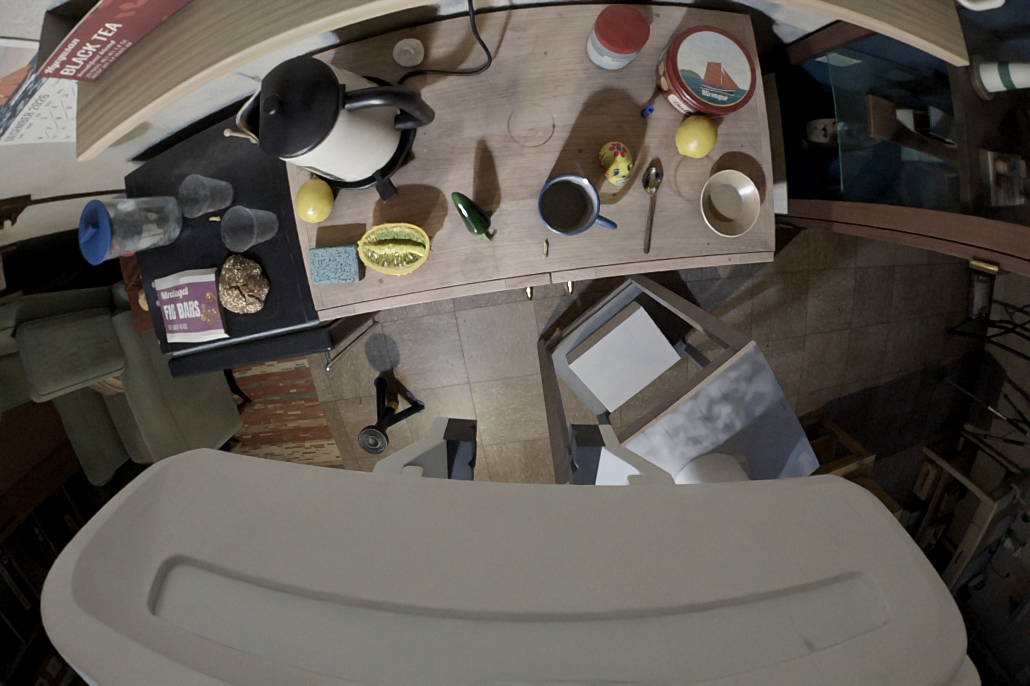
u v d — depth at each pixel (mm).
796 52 585
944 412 1933
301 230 590
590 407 1586
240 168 592
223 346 724
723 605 63
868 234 563
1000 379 1655
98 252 422
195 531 61
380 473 93
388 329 1576
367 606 59
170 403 1093
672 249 635
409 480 91
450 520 79
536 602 62
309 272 616
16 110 151
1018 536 1349
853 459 1518
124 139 461
